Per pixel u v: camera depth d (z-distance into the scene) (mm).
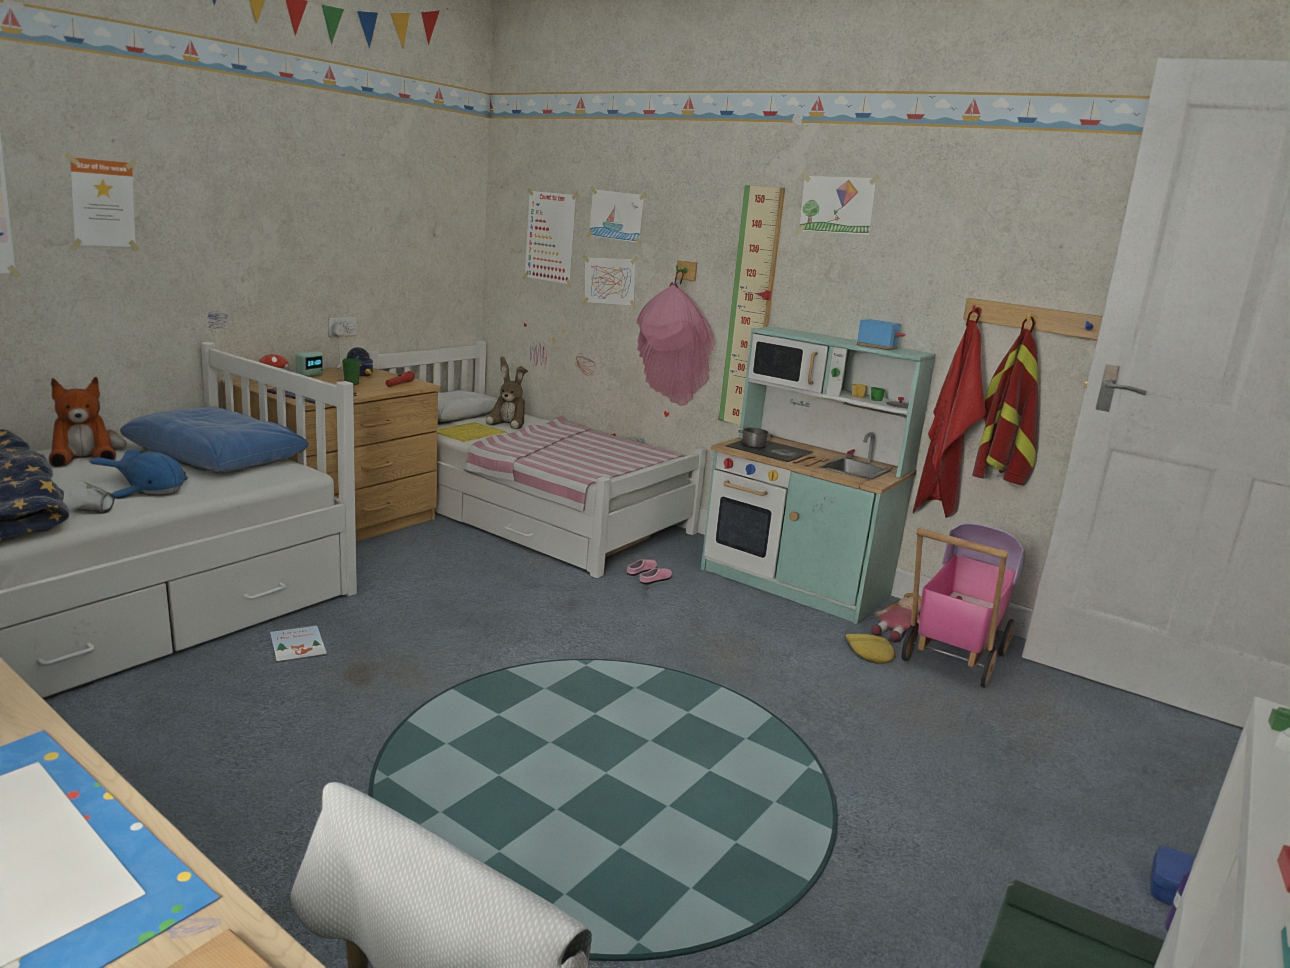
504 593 3224
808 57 3276
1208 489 2620
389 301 4077
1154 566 2748
